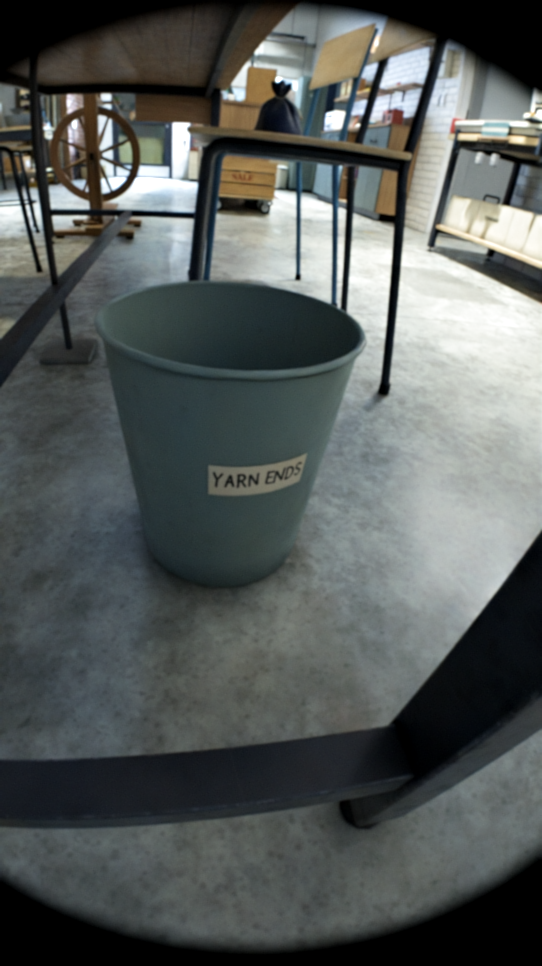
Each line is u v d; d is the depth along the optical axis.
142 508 0.455
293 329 0.481
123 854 0.277
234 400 0.305
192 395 0.305
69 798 0.183
